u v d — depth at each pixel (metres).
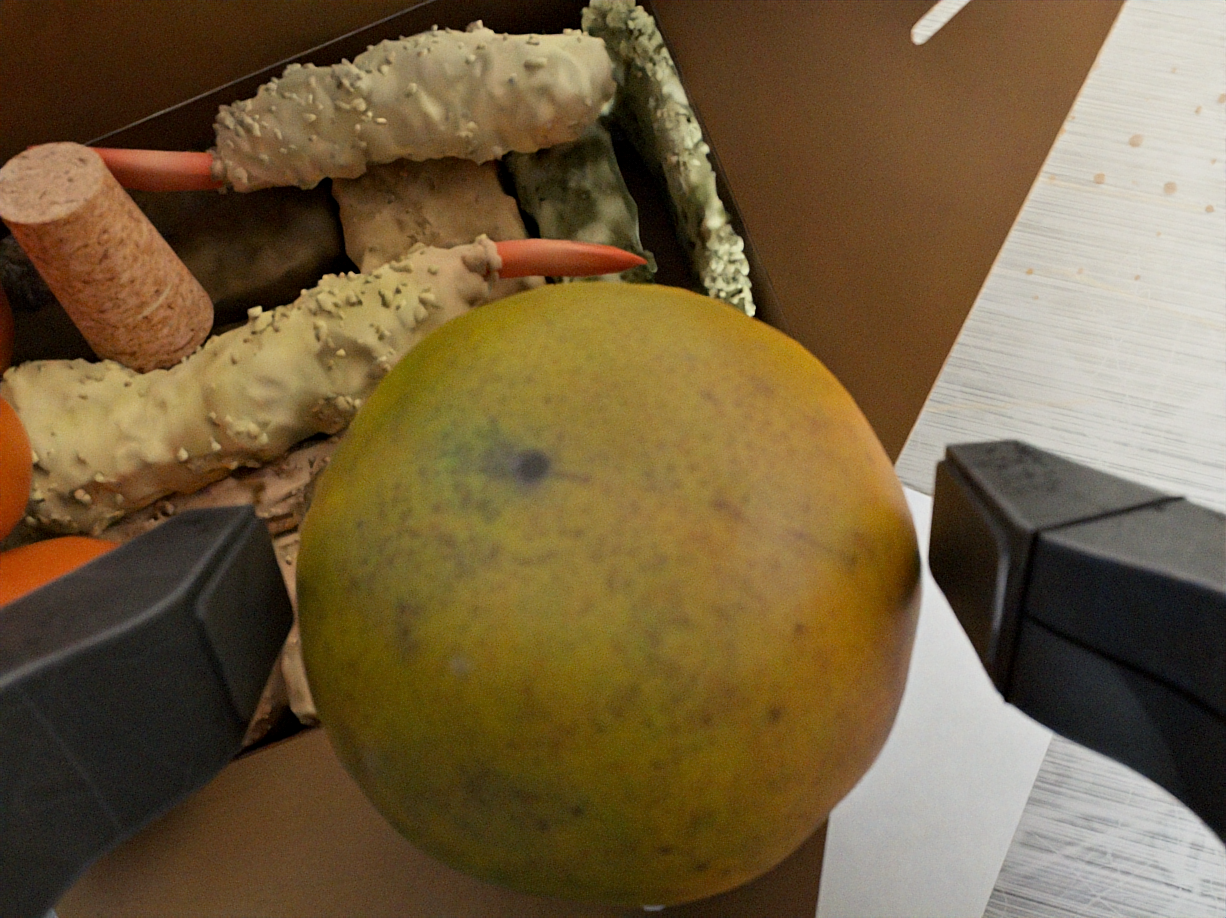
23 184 0.142
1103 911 0.191
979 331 0.208
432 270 0.157
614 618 0.084
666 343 0.101
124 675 0.083
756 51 0.151
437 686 0.086
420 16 0.177
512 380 0.100
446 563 0.089
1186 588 0.074
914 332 0.138
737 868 0.091
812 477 0.093
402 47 0.162
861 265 0.143
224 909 0.144
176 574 0.090
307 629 0.100
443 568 0.089
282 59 0.175
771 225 0.158
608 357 0.100
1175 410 0.202
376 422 0.104
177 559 0.093
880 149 0.135
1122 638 0.079
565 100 0.162
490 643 0.085
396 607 0.089
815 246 0.150
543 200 0.179
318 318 0.155
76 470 0.155
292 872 0.145
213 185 0.172
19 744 0.077
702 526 0.088
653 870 0.088
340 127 0.165
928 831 0.195
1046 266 0.208
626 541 0.088
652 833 0.085
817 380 0.105
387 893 0.139
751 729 0.085
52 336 0.186
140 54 0.163
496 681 0.084
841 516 0.093
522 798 0.085
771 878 0.125
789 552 0.089
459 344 0.106
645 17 0.167
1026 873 0.193
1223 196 0.206
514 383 0.100
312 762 0.156
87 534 0.170
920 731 0.198
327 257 0.188
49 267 0.147
